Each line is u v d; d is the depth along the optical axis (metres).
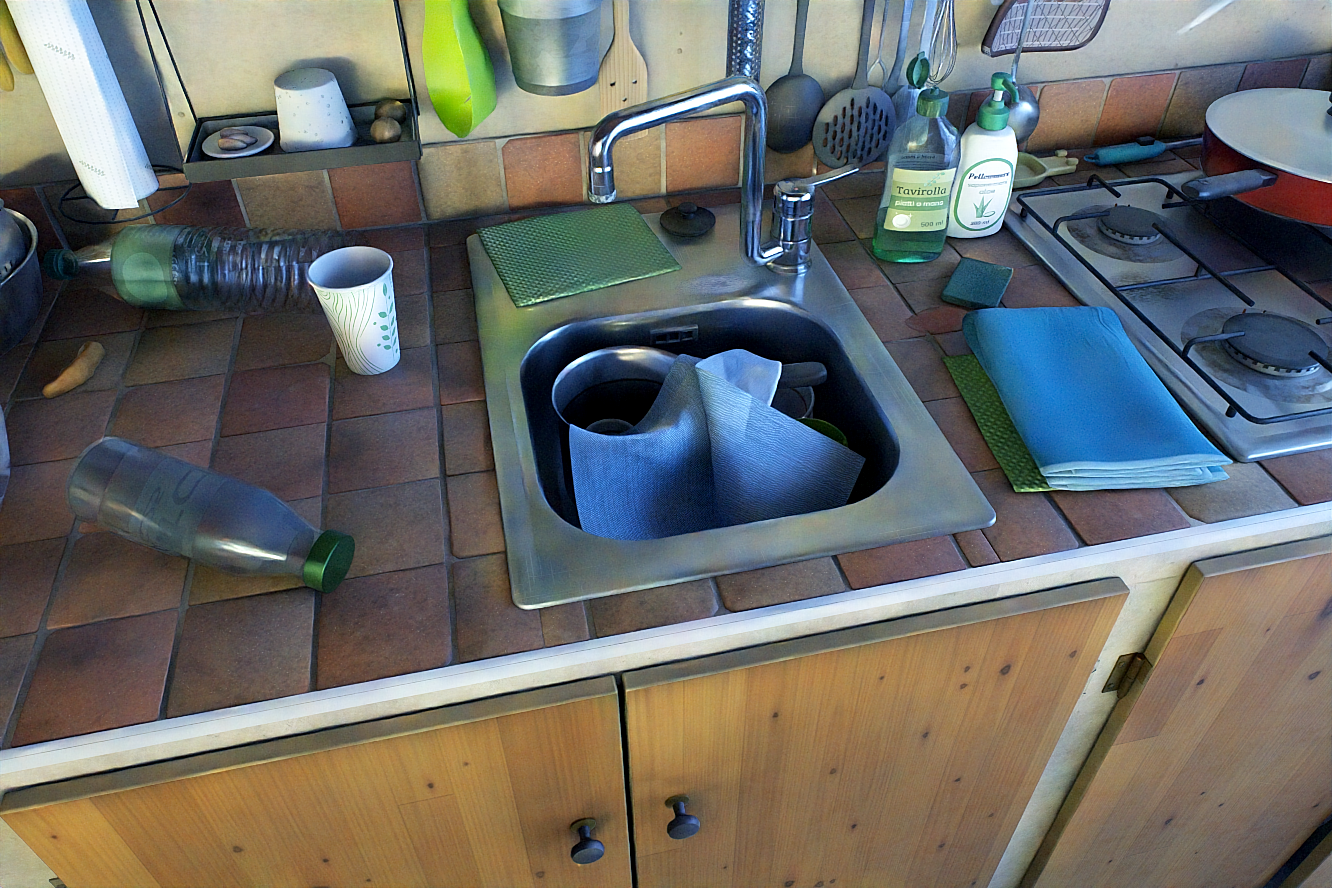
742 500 0.916
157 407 0.932
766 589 0.756
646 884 0.952
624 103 1.125
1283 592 0.854
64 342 1.015
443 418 0.917
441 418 0.920
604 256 1.127
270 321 1.043
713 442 0.927
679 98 0.884
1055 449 0.832
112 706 0.681
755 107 0.943
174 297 1.010
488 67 1.035
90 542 0.799
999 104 1.066
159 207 1.116
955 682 0.829
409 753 0.718
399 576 0.769
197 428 0.908
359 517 0.819
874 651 0.769
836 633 0.766
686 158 1.223
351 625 0.733
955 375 0.953
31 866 0.738
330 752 0.695
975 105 1.266
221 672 0.702
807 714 0.809
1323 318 0.963
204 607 0.747
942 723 0.872
